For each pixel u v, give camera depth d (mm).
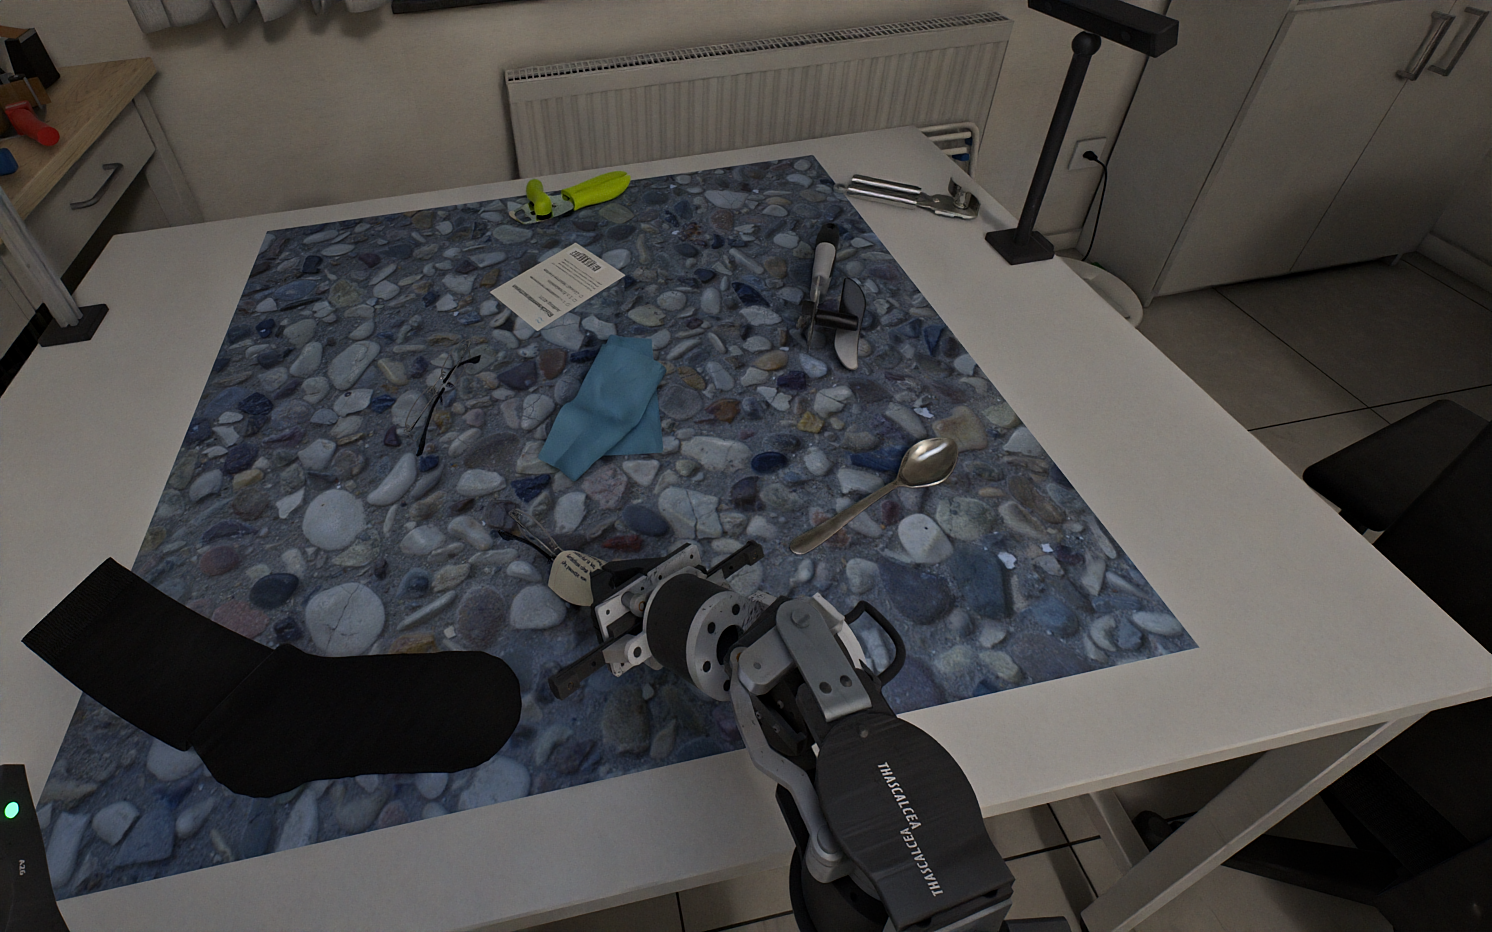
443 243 1029
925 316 852
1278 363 1790
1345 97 1638
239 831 490
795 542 629
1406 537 637
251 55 1499
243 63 1505
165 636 598
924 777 299
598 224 1044
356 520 677
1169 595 579
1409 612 558
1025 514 642
